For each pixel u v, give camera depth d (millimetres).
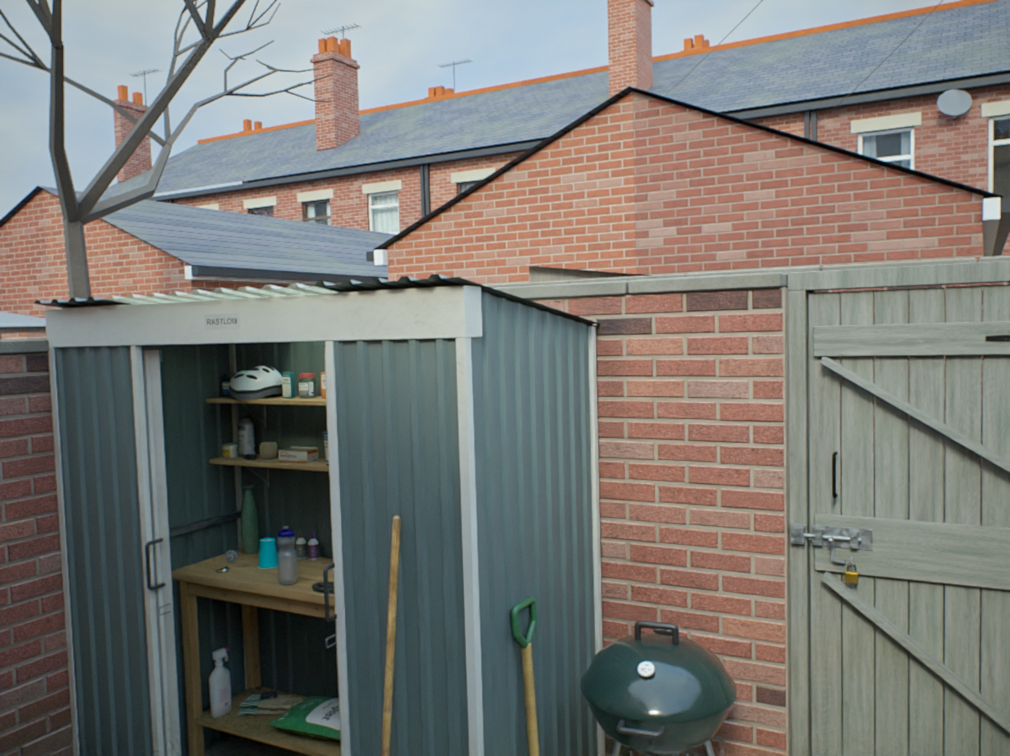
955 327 2661
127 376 3039
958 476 2706
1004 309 2615
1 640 3079
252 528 3879
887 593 2829
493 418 2523
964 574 2696
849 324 2827
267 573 3570
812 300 2877
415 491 2471
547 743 2824
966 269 2635
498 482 2552
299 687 3950
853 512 2862
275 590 3366
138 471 3027
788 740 2943
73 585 3264
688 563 3064
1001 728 2698
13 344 3099
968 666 2730
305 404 3541
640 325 3081
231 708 3757
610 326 3136
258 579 3486
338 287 2538
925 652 2763
